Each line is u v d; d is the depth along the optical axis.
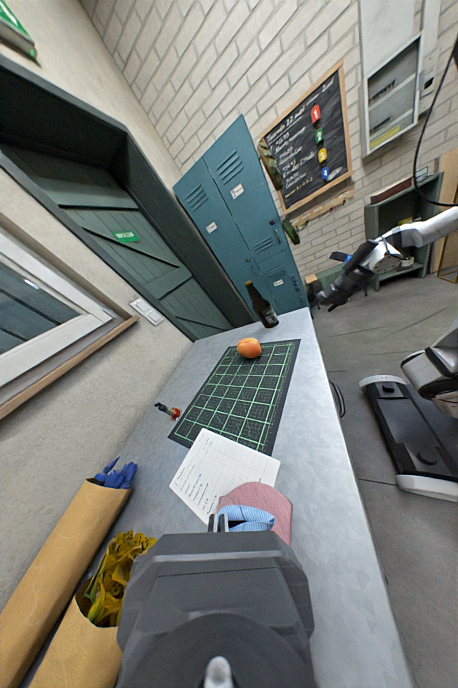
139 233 1.222
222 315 1.949
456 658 0.429
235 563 0.108
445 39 0.887
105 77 0.986
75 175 0.941
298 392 0.374
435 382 0.420
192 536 0.129
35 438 0.400
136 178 1.146
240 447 0.334
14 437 0.376
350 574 0.175
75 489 0.430
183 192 1.218
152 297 0.800
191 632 0.063
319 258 1.812
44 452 0.405
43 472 0.396
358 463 0.800
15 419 0.384
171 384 0.691
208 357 0.721
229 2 0.917
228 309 1.894
